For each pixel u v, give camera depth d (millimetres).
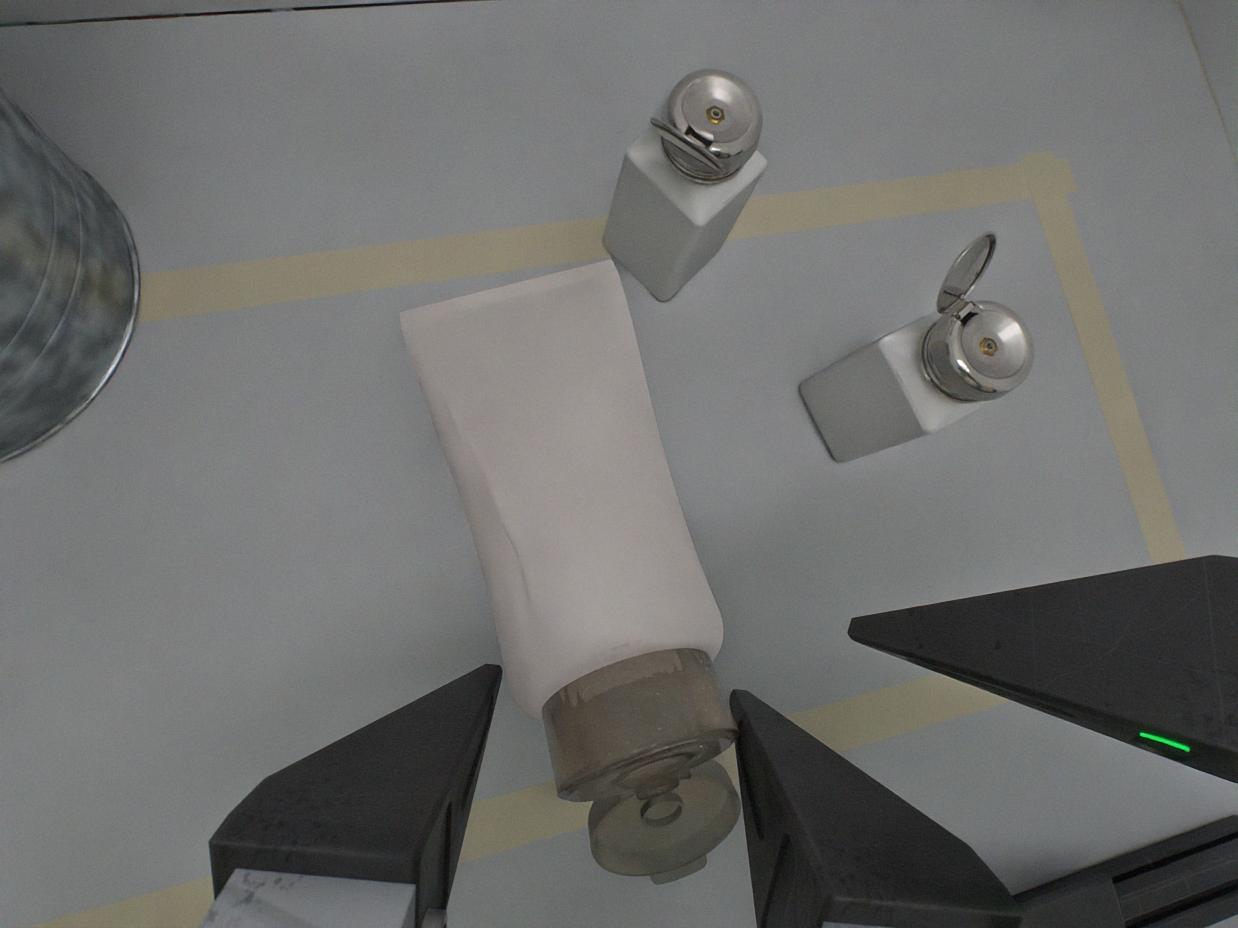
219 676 310
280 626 318
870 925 78
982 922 78
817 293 394
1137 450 411
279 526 325
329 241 352
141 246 337
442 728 105
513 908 313
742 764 122
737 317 383
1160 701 80
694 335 377
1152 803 374
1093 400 412
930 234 413
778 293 389
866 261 403
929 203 417
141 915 290
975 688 368
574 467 135
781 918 93
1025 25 453
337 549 327
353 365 343
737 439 370
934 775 356
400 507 335
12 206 242
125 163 342
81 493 313
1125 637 86
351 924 71
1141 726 81
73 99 343
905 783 353
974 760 361
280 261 346
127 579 311
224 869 75
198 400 329
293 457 331
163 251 338
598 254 375
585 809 326
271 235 348
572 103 389
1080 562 392
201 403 329
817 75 419
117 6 347
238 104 357
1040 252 424
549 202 376
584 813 325
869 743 354
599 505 128
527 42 391
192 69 356
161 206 341
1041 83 447
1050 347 413
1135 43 467
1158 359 425
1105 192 440
